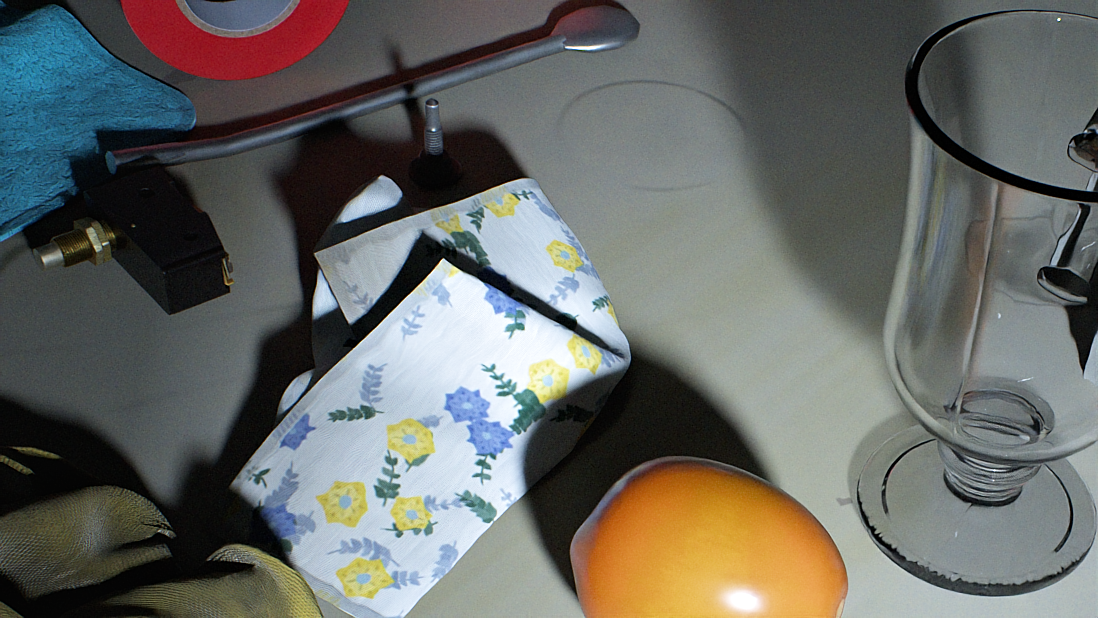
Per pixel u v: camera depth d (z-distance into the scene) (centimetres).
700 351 58.4
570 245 58.3
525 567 51.2
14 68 62.8
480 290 52.4
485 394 53.4
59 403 53.3
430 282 52.0
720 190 64.3
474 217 56.6
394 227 54.1
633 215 62.7
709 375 57.6
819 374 58.3
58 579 46.5
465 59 67.9
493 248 56.4
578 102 66.9
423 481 51.6
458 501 51.7
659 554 45.4
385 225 54.0
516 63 67.5
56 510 46.1
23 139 61.0
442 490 51.7
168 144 60.4
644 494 46.2
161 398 54.0
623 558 45.7
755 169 65.4
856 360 59.0
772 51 70.8
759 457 55.4
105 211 56.6
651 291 60.1
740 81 69.1
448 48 68.2
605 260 60.9
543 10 70.8
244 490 50.5
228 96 64.5
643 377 57.2
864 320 60.4
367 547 50.0
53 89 63.1
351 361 52.4
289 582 45.8
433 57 67.7
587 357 54.1
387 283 54.1
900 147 67.5
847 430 56.7
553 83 67.5
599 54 69.2
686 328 59.1
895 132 68.1
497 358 53.1
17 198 58.9
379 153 63.3
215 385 54.6
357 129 64.1
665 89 68.2
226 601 45.5
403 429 51.9
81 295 56.6
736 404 56.9
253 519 50.1
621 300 59.6
